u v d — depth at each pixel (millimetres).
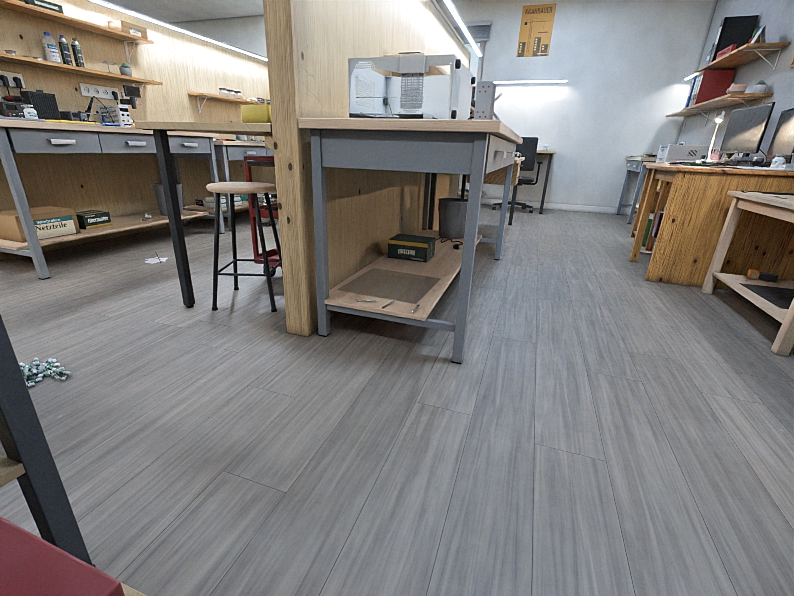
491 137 1305
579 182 5659
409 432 1160
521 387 1402
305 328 1703
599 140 5406
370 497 941
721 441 1169
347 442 1113
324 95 1552
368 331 1786
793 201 1799
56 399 1250
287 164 1466
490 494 960
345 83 1696
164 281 2325
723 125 3885
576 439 1156
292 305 1684
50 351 1527
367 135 1366
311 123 1380
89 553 792
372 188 2159
